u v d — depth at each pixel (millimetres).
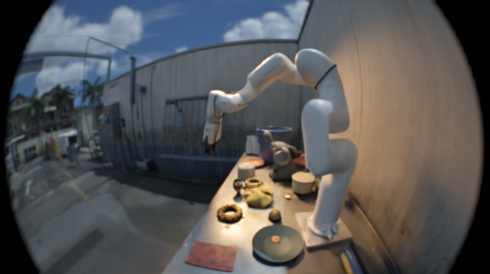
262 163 1117
